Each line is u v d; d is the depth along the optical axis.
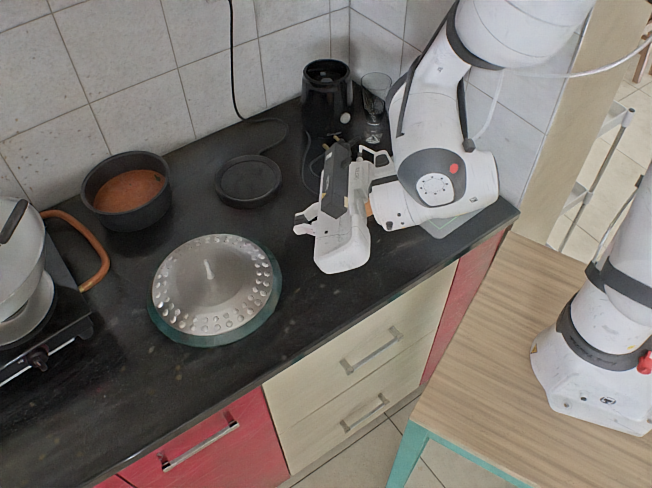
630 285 0.473
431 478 1.525
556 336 0.738
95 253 1.007
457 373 0.794
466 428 0.739
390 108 0.706
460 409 0.757
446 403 0.764
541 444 0.719
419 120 0.648
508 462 0.705
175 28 0.999
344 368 1.041
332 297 0.933
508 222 1.047
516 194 1.045
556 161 1.016
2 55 0.831
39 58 0.875
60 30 0.866
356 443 1.600
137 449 0.763
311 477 1.536
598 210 2.199
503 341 0.827
